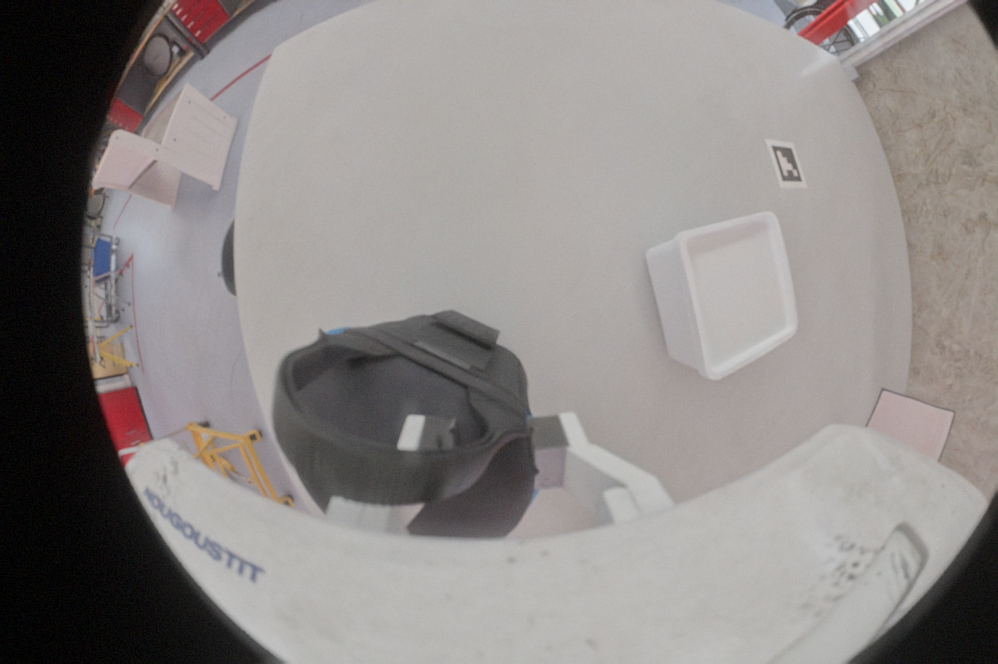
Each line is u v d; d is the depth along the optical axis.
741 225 0.215
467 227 0.245
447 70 0.251
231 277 0.580
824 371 0.313
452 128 0.249
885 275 0.373
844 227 0.342
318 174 0.221
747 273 0.216
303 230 0.215
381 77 0.238
